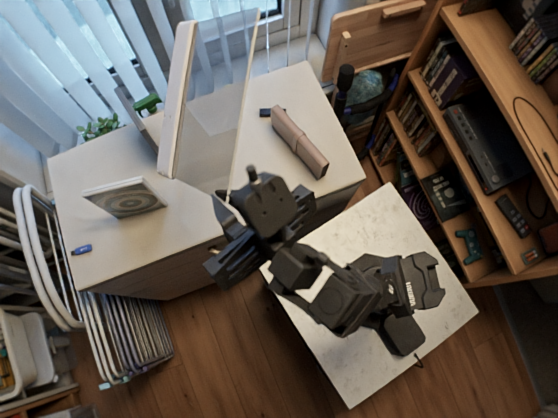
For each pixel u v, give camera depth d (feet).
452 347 5.543
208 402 5.379
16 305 5.017
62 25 2.733
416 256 2.034
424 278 2.007
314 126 3.201
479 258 4.424
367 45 3.894
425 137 4.516
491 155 3.666
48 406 5.043
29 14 2.590
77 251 2.905
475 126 3.753
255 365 5.524
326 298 1.203
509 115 2.822
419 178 4.786
